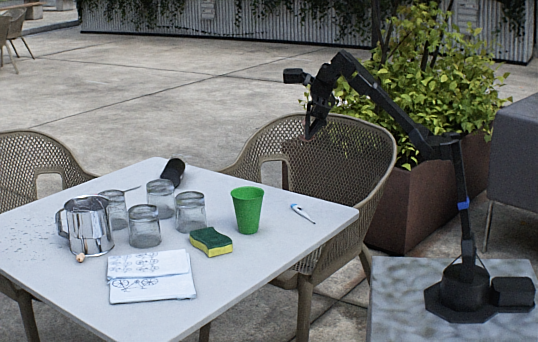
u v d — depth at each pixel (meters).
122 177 1.950
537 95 2.860
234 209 1.523
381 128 2.126
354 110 3.037
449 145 1.331
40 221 1.641
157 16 10.631
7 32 8.009
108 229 1.454
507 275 1.563
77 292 1.280
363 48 8.601
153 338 1.115
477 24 7.543
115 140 4.861
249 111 5.542
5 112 5.938
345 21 8.571
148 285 1.291
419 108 2.979
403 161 2.919
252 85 6.572
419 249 2.903
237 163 2.299
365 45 8.574
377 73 2.854
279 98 5.968
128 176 1.957
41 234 1.561
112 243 1.478
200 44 9.571
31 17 15.438
